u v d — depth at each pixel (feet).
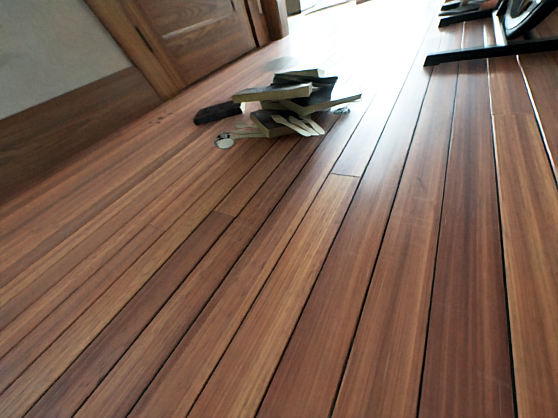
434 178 0.952
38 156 2.266
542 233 0.687
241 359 0.643
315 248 0.849
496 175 0.893
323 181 1.117
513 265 0.645
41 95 2.181
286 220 0.989
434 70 1.735
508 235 0.708
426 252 0.733
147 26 2.793
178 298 0.840
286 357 0.620
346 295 0.699
